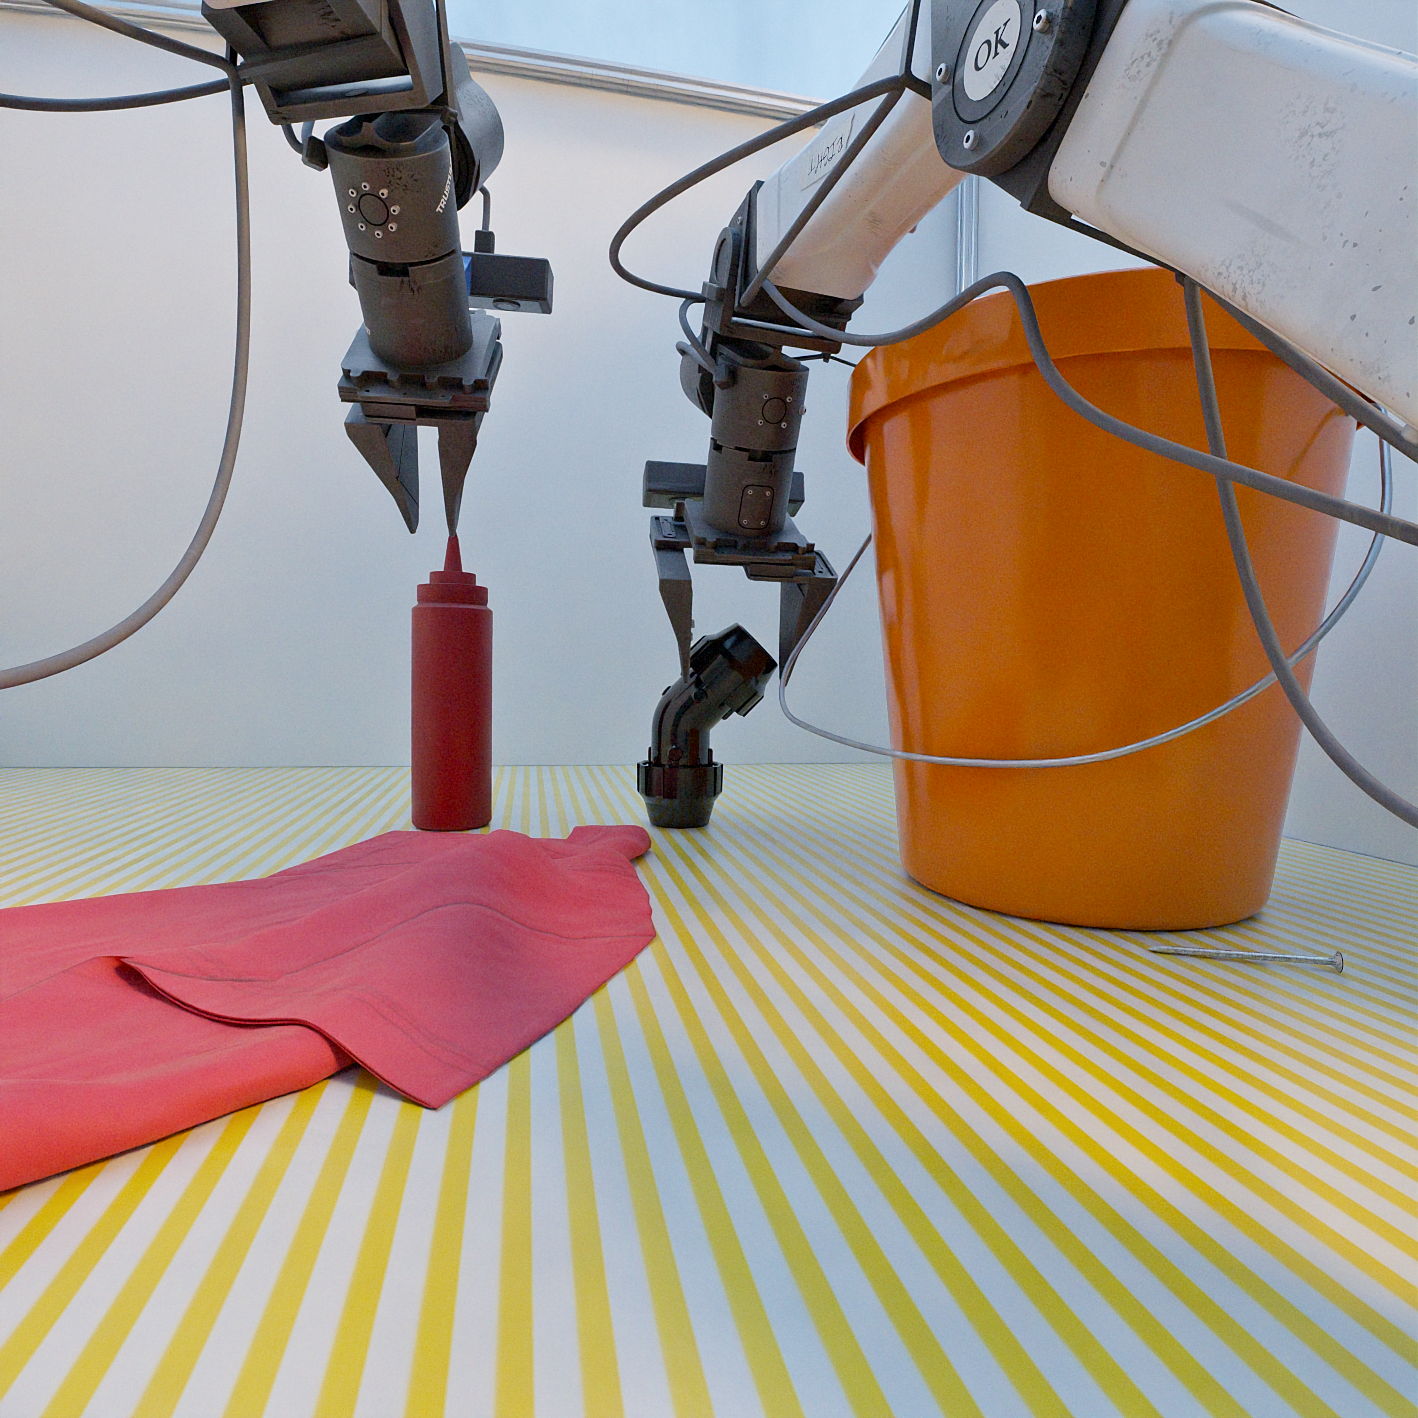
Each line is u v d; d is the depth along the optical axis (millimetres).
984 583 364
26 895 377
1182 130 193
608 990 287
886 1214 169
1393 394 154
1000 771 371
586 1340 135
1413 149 148
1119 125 206
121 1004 250
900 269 993
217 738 850
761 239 427
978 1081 226
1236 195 183
